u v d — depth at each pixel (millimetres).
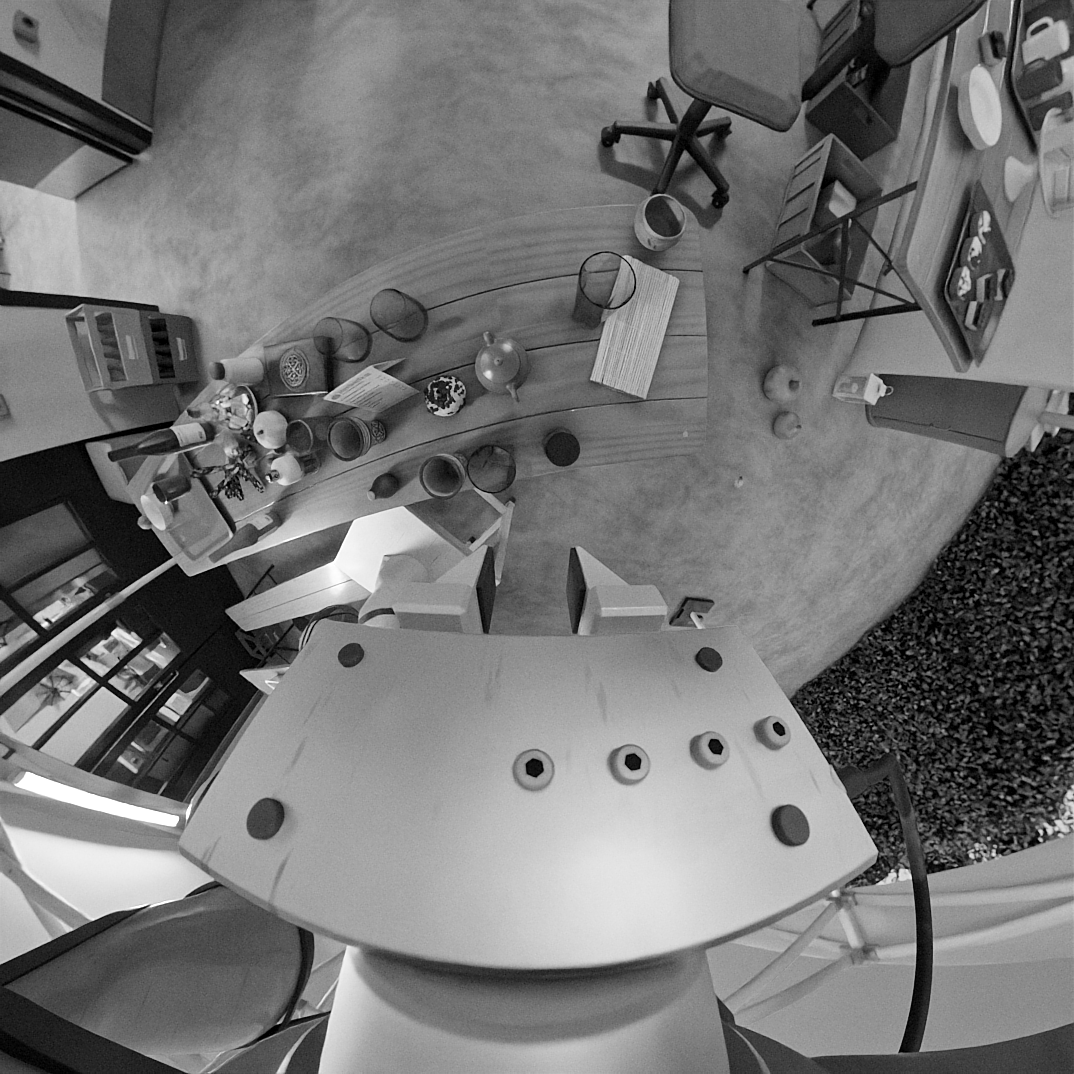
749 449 1135
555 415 456
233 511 548
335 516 572
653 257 280
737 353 872
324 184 430
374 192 497
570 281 317
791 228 439
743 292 706
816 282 528
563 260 296
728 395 992
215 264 499
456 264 297
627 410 444
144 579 758
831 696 2585
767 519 1372
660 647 51
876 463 1054
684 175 451
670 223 234
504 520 1084
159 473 435
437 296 327
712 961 447
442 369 403
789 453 1117
